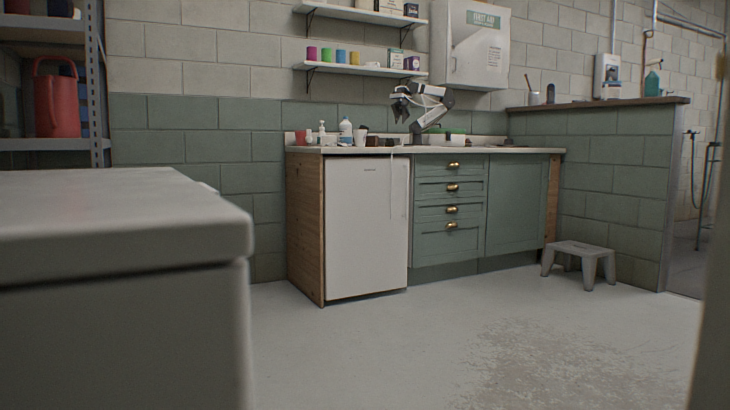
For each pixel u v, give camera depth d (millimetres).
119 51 2381
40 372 438
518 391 1661
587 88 4237
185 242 492
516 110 3649
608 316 2386
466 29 3195
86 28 1532
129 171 1236
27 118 2189
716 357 347
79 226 445
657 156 2706
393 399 1613
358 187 2513
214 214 515
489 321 2333
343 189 2470
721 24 5367
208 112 2646
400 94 2662
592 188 3127
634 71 4571
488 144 3375
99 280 468
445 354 1965
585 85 4218
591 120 3098
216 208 556
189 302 502
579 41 4103
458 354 1965
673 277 3066
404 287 2886
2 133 1778
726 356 340
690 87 5156
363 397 1625
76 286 446
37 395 439
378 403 1587
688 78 5112
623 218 2932
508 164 3070
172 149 2578
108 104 2329
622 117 2893
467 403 1586
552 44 3936
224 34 2629
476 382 1729
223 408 537
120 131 2436
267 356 1933
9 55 1926
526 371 1810
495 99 3694
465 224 2944
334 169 2429
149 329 485
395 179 2621
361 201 2533
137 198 648
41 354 437
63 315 443
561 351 1984
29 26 1452
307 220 2600
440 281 2987
